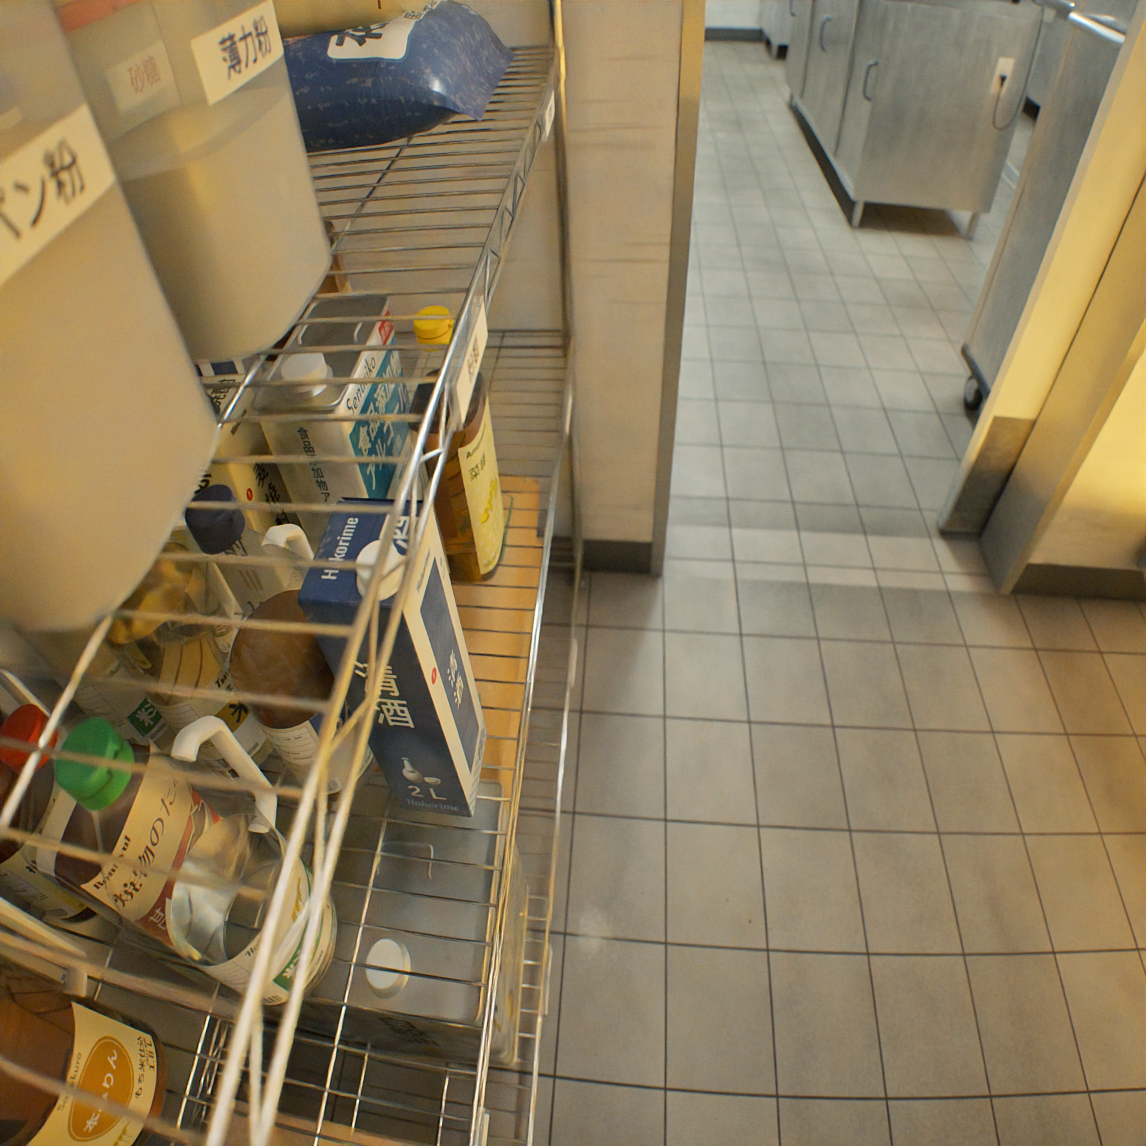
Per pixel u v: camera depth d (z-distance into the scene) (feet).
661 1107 3.081
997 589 4.859
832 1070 3.109
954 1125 2.887
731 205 9.415
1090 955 3.263
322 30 1.842
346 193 3.356
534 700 4.551
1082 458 3.897
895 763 4.093
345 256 3.610
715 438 6.134
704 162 10.564
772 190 9.744
